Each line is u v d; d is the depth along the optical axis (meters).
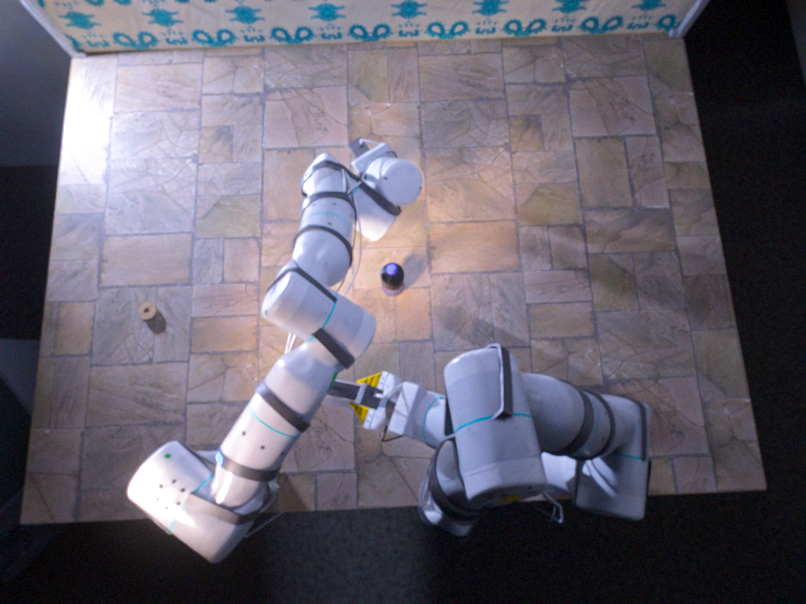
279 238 1.430
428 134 1.502
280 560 2.088
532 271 1.413
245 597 2.058
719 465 1.304
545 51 1.565
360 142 1.306
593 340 1.372
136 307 1.385
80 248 1.420
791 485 2.162
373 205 1.170
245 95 1.526
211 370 1.349
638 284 1.406
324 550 2.097
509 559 2.094
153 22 1.456
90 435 1.312
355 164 1.256
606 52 1.565
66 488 1.284
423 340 1.370
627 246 1.430
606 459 0.902
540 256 1.422
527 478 0.603
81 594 2.057
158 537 2.105
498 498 0.621
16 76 1.860
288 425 0.873
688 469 1.302
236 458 0.871
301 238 0.956
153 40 1.522
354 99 1.525
